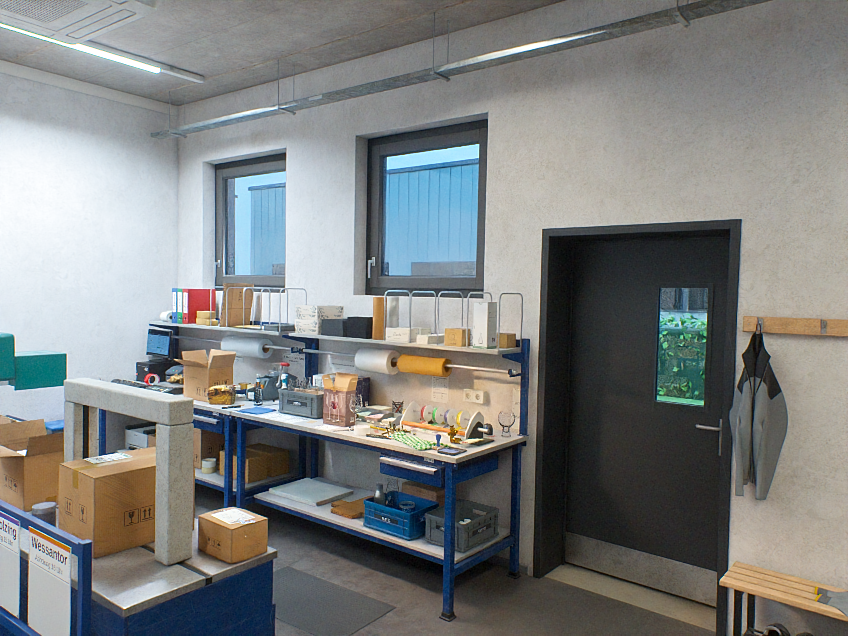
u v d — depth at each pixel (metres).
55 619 2.203
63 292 5.848
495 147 4.365
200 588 2.307
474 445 3.913
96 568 2.384
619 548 4.242
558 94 4.081
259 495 4.903
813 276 3.278
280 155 5.886
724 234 3.791
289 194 5.625
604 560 4.306
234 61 5.249
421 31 4.552
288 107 5.174
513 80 4.271
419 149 4.906
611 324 4.234
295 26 4.520
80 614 2.097
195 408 5.149
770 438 3.389
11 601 2.413
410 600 3.909
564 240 4.299
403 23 4.424
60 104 5.769
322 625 3.597
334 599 3.892
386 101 4.934
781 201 3.354
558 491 4.394
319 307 4.987
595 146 3.942
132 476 2.547
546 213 4.149
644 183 3.769
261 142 5.831
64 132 5.801
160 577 2.315
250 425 5.119
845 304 3.202
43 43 5.005
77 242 5.920
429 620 3.681
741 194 3.465
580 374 4.373
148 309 6.457
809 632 3.336
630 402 4.172
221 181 6.395
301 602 3.849
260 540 2.514
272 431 5.841
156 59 5.262
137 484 2.565
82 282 5.967
